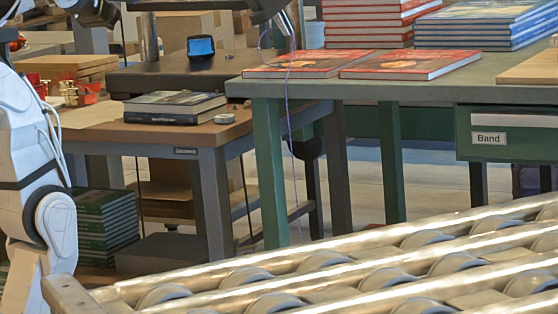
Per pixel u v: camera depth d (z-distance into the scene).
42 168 2.807
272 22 3.543
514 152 2.439
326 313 1.651
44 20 9.924
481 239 1.919
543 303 1.586
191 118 2.859
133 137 2.884
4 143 2.750
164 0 3.191
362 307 1.667
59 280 1.859
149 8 3.190
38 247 2.878
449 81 2.465
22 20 9.693
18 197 2.786
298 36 3.146
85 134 2.957
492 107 2.439
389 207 3.347
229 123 2.850
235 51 3.437
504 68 2.552
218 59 3.321
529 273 1.718
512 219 2.107
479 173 3.411
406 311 1.632
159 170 4.498
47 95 3.402
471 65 2.622
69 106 3.228
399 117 3.309
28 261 2.852
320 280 1.817
